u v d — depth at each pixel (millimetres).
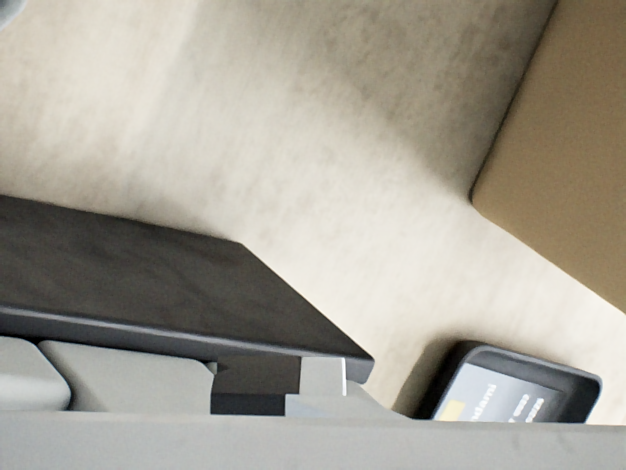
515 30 695
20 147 583
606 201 666
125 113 601
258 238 666
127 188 617
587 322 815
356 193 686
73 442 129
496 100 708
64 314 500
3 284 500
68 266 540
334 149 668
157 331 523
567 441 132
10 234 546
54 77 577
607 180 667
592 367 835
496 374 784
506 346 788
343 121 664
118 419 135
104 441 129
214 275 599
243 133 637
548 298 789
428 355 759
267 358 184
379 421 137
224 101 625
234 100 627
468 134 708
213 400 172
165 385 501
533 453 129
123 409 470
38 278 518
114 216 620
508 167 709
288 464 125
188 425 133
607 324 825
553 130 693
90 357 497
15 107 574
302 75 641
